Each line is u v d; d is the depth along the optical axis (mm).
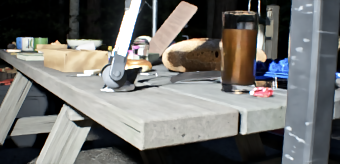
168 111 451
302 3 345
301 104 351
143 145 407
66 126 948
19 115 2568
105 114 500
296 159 359
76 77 792
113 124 475
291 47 361
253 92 580
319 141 351
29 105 2563
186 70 950
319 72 338
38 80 937
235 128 475
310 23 338
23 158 2386
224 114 463
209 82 737
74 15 7597
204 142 2918
